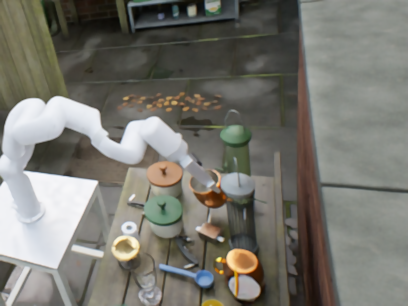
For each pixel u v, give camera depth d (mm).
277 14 3939
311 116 738
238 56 3589
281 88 3131
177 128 3086
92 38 4633
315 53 862
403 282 502
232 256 1217
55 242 1695
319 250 1062
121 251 1351
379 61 794
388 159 629
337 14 948
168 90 3482
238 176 1151
